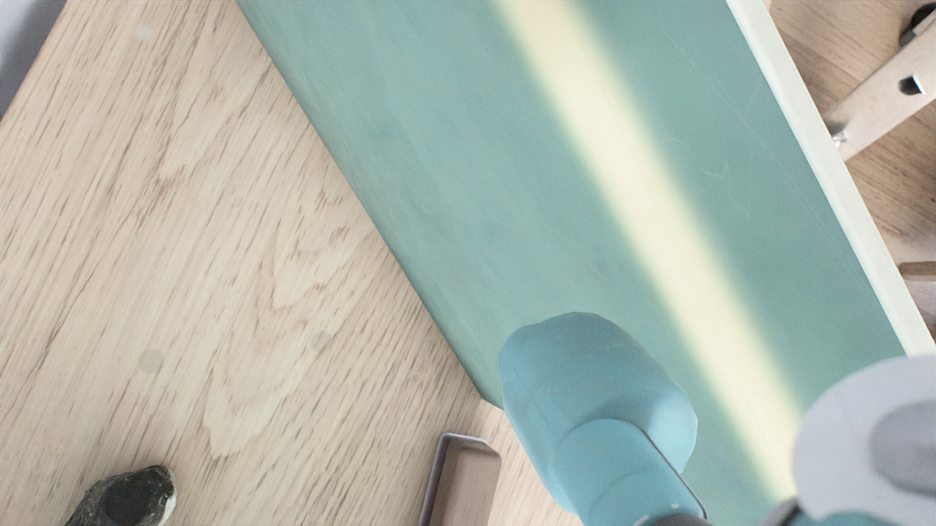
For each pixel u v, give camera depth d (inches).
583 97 5.15
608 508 2.85
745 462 6.26
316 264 14.81
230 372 14.13
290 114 14.78
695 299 5.41
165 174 13.89
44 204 13.14
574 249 6.83
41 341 13.02
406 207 11.79
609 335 3.70
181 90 14.06
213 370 14.02
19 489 12.79
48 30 15.21
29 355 12.95
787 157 3.75
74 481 13.10
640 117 4.68
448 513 14.00
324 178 14.96
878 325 3.88
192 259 13.98
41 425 12.96
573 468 3.11
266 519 14.23
